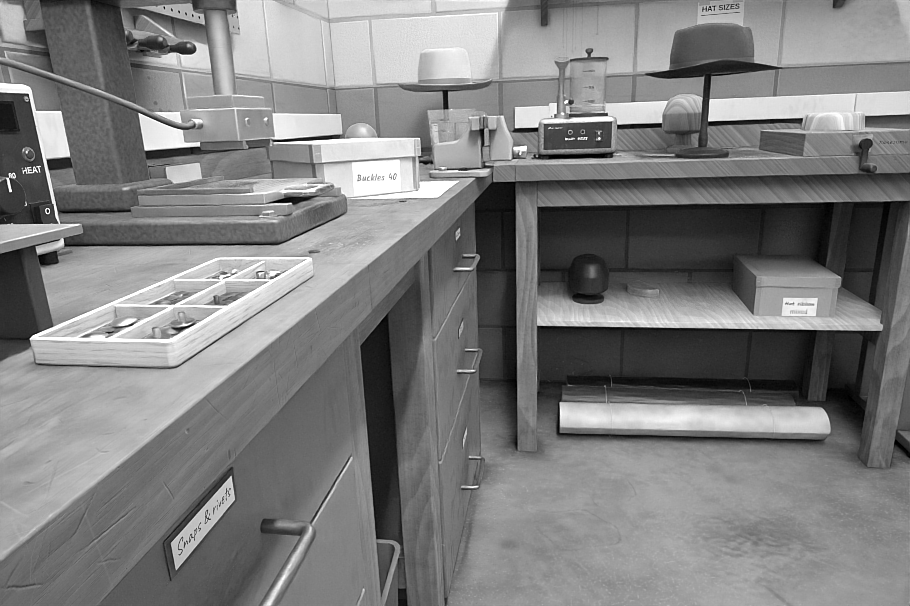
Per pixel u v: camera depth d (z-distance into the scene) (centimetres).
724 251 218.8
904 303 163.4
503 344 241.7
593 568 142.0
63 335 35.4
